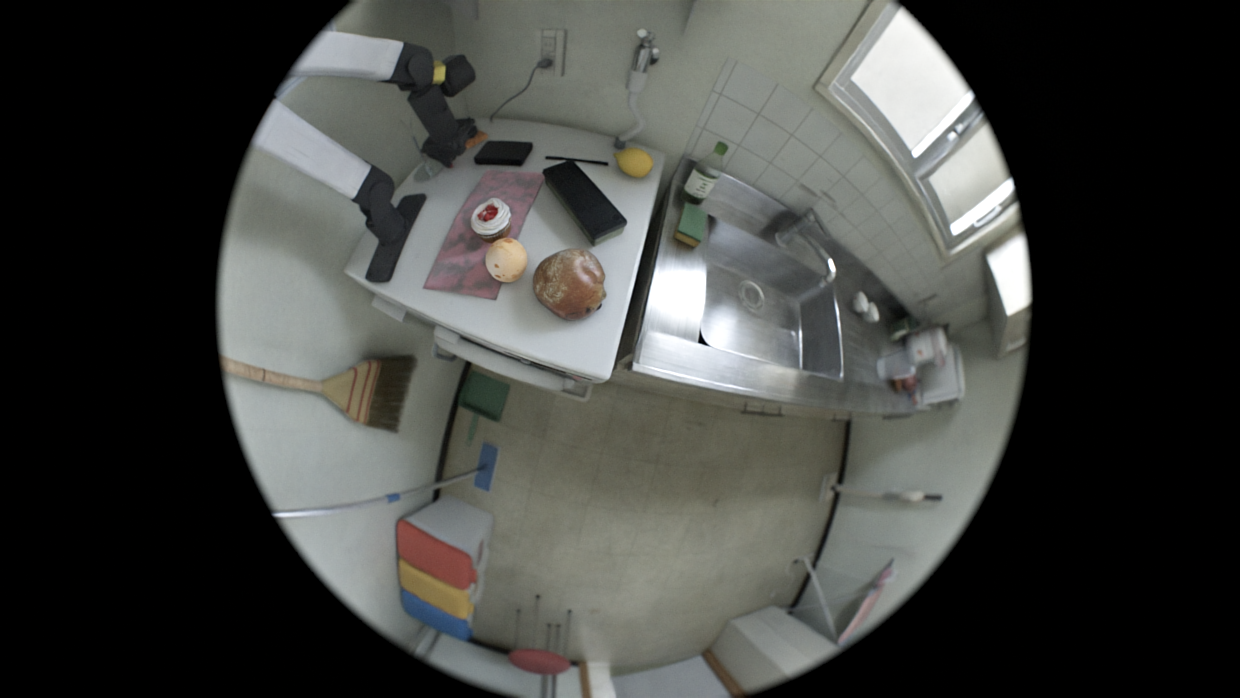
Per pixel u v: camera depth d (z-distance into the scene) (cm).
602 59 33.4
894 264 51.3
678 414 116.9
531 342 29.6
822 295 66.1
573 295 27.6
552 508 86.9
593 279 28.9
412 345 58.0
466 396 98.0
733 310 69.0
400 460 49.8
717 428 117.5
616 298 34.2
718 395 68.1
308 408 16.8
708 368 42.6
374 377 36.9
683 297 47.0
